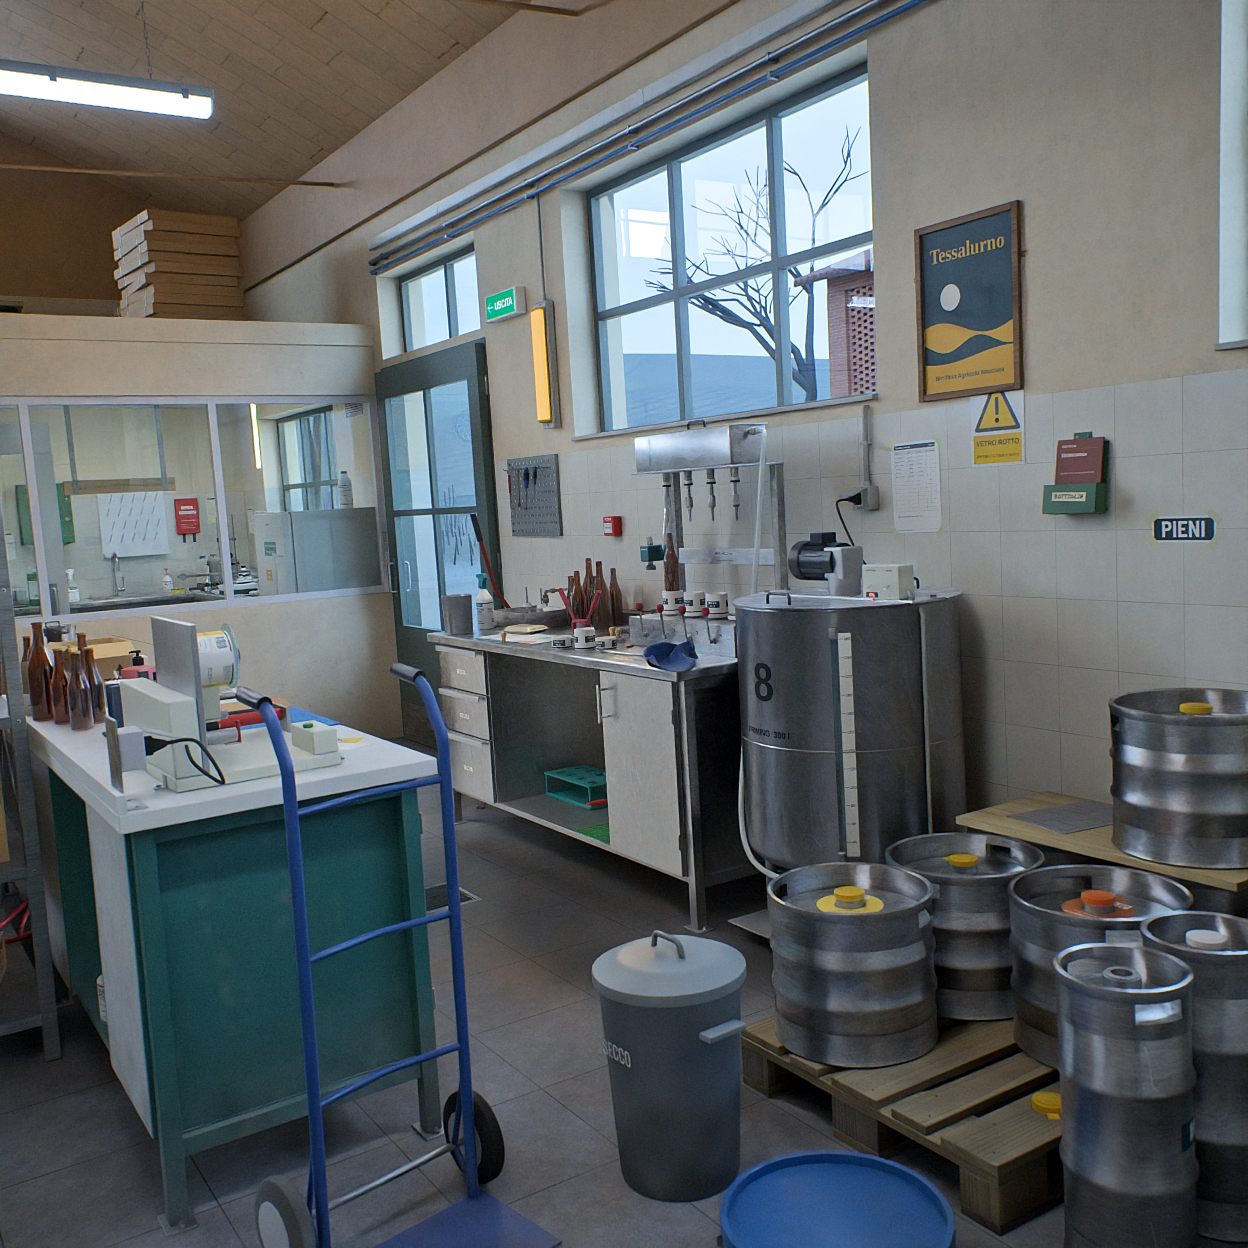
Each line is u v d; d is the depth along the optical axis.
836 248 4.475
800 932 2.872
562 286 5.806
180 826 2.608
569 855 5.157
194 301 7.769
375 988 2.904
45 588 6.888
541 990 3.766
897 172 4.005
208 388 7.262
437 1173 2.784
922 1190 2.420
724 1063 2.607
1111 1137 2.237
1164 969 2.353
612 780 4.503
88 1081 3.363
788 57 4.373
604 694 4.486
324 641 7.724
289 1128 3.030
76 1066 3.461
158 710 2.736
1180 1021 2.210
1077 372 3.523
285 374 7.500
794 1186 2.461
